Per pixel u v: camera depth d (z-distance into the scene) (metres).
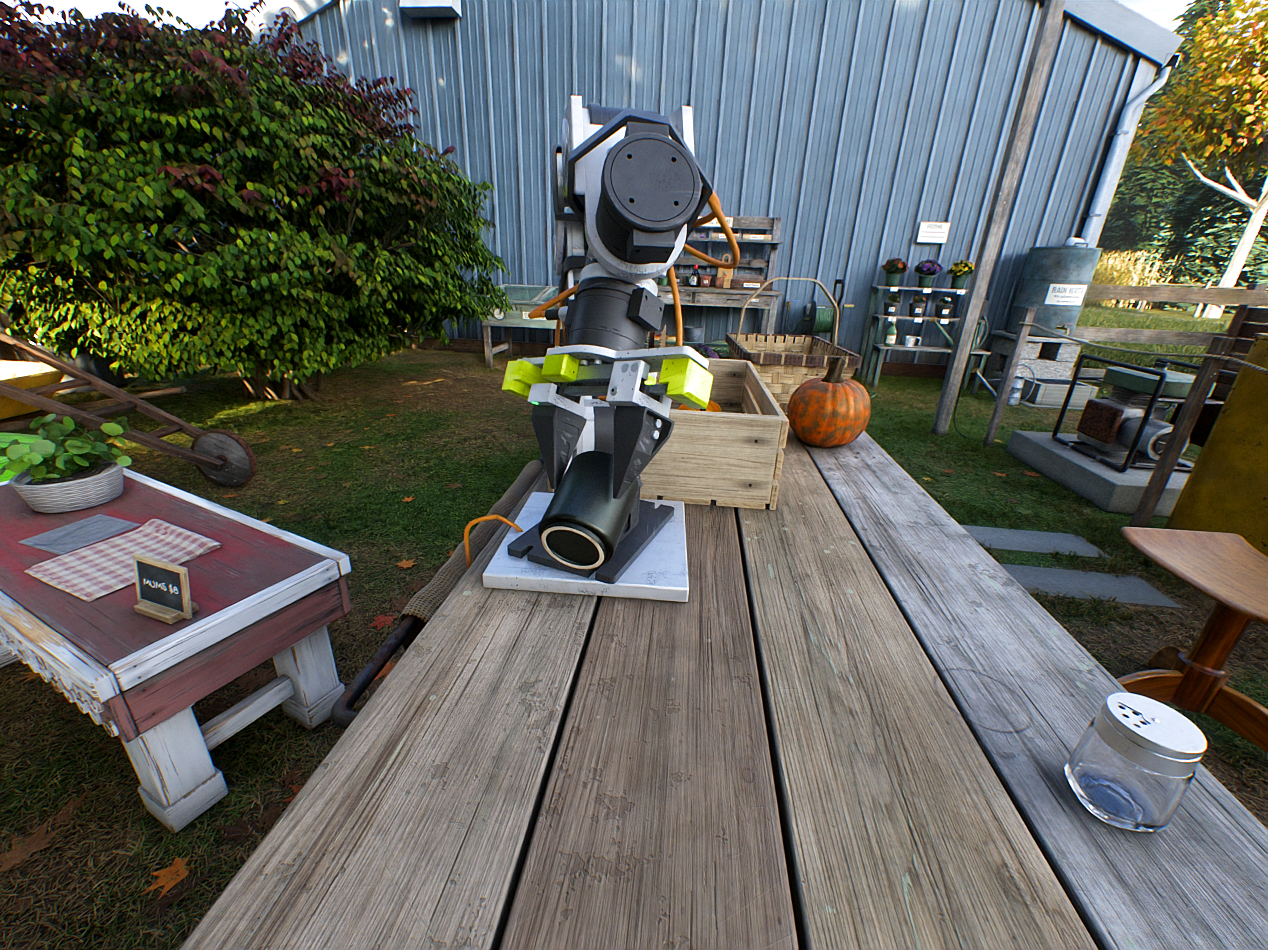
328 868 0.283
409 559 2.048
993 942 0.262
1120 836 0.314
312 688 1.289
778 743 0.367
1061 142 5.097
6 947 0.884
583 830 0.306
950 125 5.150
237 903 0.266
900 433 3.884
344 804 0.316
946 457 3.426
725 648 0.457
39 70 2.335
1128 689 1.404
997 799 0.334
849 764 0.353
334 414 3.849
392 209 3.685
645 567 0.543
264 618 1.075
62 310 2.846
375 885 0.276
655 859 0.293
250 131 2.774
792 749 0.363
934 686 0.423
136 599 1.035
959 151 5.223
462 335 6.543
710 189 0.330
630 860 0.292
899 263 5.374
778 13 4.997
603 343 0.349
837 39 5.014
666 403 0.353
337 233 3.227
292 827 0.302
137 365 2.914
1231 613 1.291
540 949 0.253
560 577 0.520
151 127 2.647
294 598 1.113
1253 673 1.613
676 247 0.341
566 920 0.264
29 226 2.307
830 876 0.288
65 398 3.992
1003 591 0.555
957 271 5.348
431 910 0.266
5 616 0.973
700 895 0.277
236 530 1.302
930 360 5.980
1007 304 5.669
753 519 0.694
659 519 0.626
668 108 5.389
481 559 0.578
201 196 2.686
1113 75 4.866
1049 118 5.040
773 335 1.455
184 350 2.952
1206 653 1.343
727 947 0.256
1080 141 5.072
